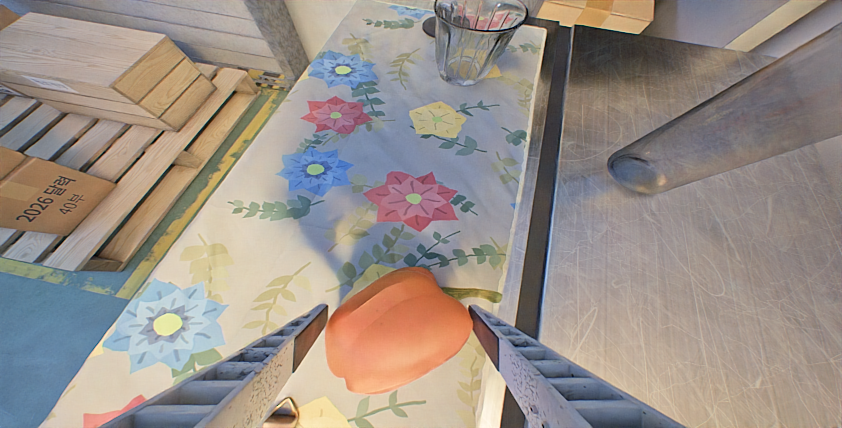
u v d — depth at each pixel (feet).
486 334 0.397
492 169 0.838
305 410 0.558
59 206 2.444
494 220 0.764
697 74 1.083
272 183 0.780
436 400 0.576
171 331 0.608
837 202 0.850
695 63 1.113
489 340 0.384
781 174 0.886
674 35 1.977
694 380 0.619
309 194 0.771
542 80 1.025
